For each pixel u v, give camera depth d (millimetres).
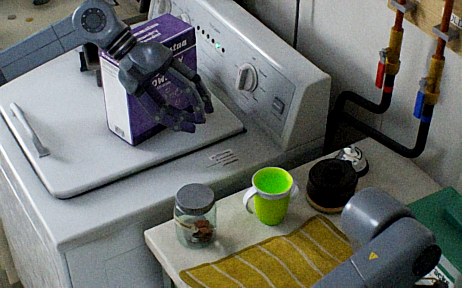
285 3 1952
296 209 1590
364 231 977
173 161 1683
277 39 1759
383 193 1007
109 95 1645
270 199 1489
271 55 1712
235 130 1741
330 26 1813
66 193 1575
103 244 1563
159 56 1407
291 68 1670
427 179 1662
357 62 1769
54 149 1677
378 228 962
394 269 913
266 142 1735
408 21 1558
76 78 1887
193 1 1937
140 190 1611
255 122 1791
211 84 1907
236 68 1821
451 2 1341
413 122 1663
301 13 1903
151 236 1529
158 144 1692
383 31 1643
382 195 1001
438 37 1403
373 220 970
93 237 1534
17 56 1471
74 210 1563
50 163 1641
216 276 1439
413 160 1711
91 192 1605
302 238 1518
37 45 1470
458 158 1570
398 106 1691
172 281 1596
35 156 1658
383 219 963
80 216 1549
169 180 1635
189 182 1631
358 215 989
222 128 1737
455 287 1334
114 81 1599
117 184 1624
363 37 1714
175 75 1414
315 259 1461
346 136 1923
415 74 1599
